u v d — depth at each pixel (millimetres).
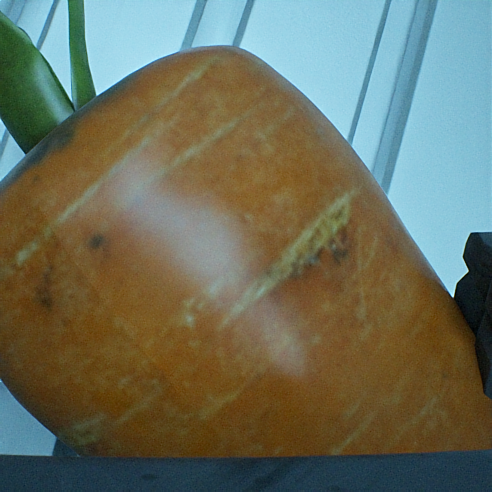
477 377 95
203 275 78
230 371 79
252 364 79
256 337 79
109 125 81
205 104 84
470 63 149
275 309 80
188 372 79
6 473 51
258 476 52
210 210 79
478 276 98
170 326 78
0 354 87
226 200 80
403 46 160
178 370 79
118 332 79
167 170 80
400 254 94
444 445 88
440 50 149
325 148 91
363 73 146
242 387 79
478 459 54
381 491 51
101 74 139
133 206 79
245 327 79
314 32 145
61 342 81
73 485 50
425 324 92
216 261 79
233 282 79
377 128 158
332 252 85
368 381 84
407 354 88
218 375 79
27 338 83
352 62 146
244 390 79
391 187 145
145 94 83
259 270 80
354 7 147
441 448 87
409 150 146
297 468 53
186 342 79
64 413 85
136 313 78
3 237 82
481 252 96
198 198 79
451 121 148
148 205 79
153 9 141
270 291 80
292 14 145
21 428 132
